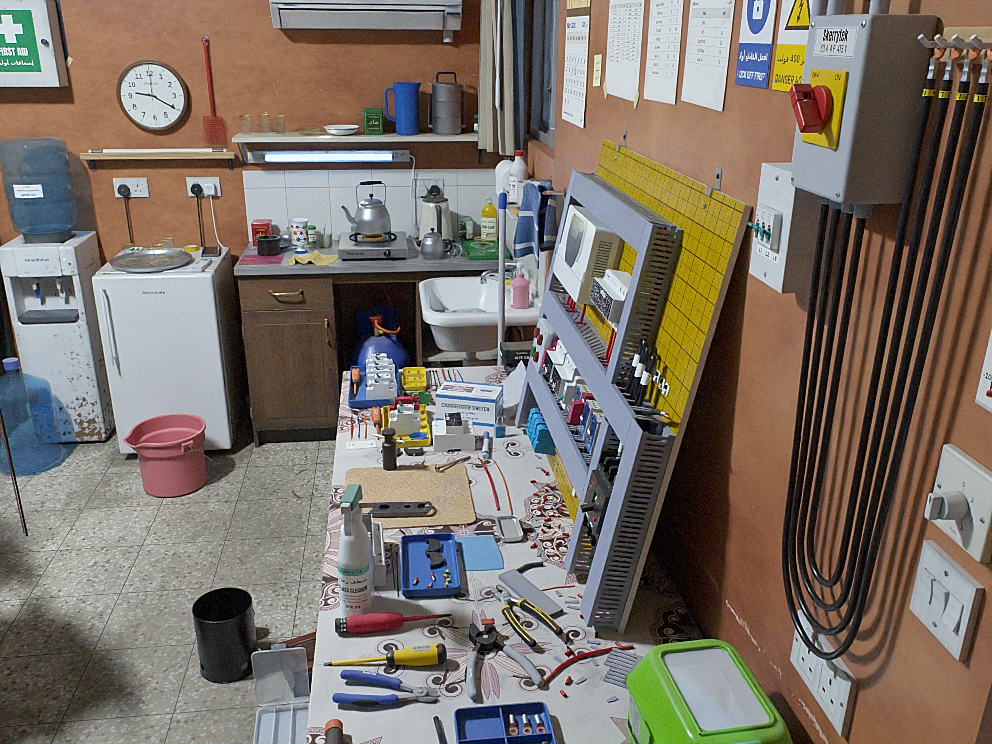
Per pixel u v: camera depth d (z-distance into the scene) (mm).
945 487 873
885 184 929
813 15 1047
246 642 2554
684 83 1605
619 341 1631
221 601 2648
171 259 3807
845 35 909
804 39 1145
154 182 3970
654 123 1797
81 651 2684
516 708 1402
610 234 1870
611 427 1631
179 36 3766
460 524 1948
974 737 861
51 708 2457
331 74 3897
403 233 4024
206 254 3859
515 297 3194
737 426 1423
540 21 3427
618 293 1701
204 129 3915
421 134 3926
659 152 1772
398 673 1496
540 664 1520
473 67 3961
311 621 2830
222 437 3873
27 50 3603
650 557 1835
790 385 1229
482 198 4178
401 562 1771
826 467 1136
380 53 3891
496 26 3196
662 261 1598
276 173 4018
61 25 3694
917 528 942
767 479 1316
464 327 3148
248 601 2628
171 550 3209
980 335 831
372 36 3861
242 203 4052
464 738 1354
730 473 1460
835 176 941
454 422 2289
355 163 4050
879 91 891
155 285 3594
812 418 1168
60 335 3820
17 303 3781
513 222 3789
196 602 2577
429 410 2540
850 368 1067
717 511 1526
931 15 873
